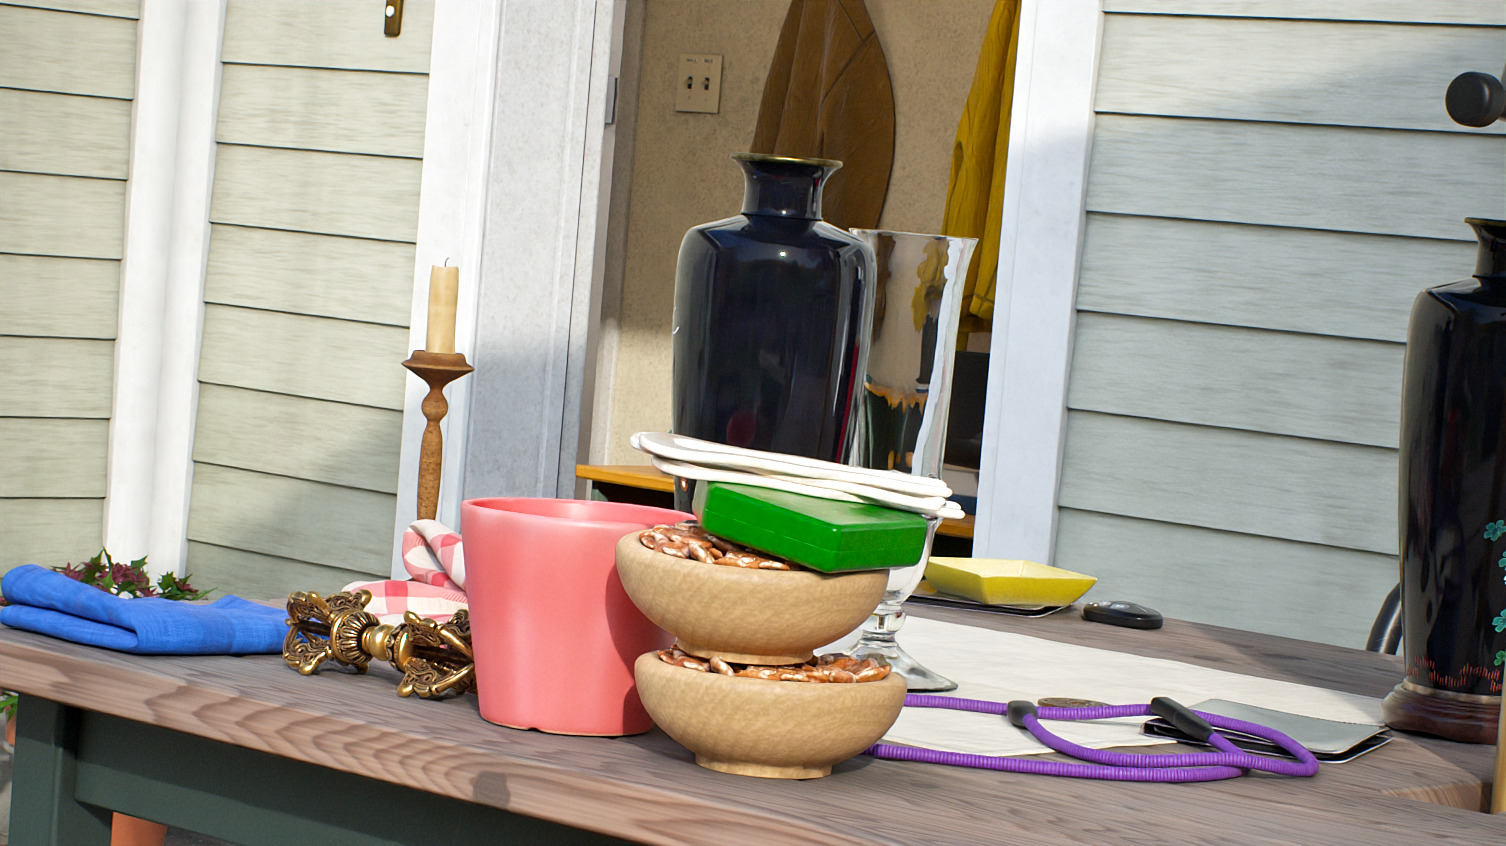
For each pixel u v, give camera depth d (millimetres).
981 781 1658
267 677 1800
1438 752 1886
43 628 1875
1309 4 4244
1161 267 4386
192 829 1857
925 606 2388
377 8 5290
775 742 1593
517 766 1617
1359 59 4204
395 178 5267
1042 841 1509
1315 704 2033
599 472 7222
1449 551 1923
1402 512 1949
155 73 5523
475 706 1764
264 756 1820
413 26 5239
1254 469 4301
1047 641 2233
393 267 5270
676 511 1746
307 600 1815
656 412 7686
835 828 1500
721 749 1605
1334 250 4228
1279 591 4278
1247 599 4306
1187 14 4363
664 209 7668
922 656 2095
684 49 7629
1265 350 4291
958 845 1483
